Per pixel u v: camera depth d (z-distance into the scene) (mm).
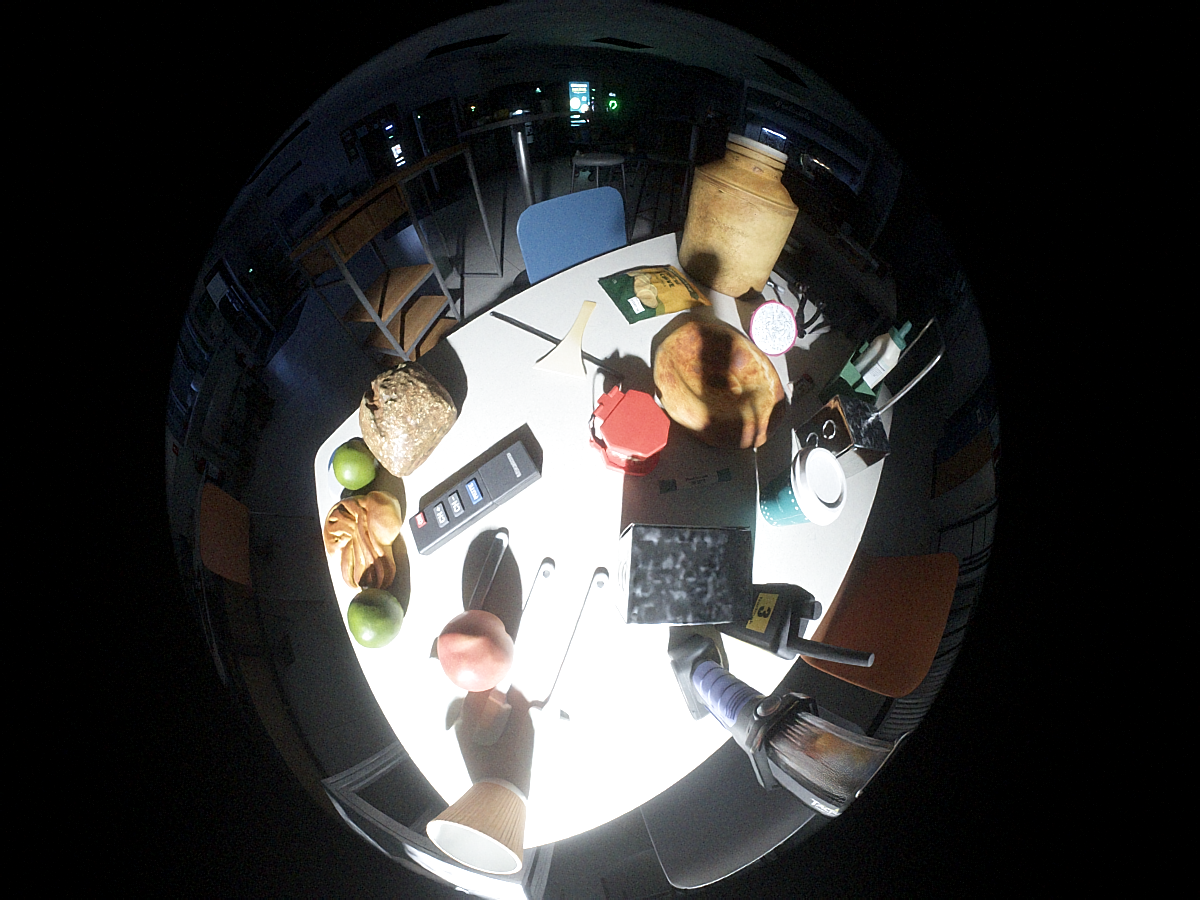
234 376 1176
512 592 270
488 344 417
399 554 287
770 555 267
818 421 273
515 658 234
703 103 3566
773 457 317
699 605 166
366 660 226
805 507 200
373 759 241
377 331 1231
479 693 223
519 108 2515
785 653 133
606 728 205
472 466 331
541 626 255
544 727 201
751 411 297
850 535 260
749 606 161
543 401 365
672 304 391
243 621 511
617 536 291
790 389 354
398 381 293
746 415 294
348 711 635
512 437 345
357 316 976
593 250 718
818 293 1686
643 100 3470
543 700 221
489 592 270
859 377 299
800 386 352
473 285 1712
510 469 302
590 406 358
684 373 344
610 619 256
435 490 320
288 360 1762
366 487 325
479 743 190
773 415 293
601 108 1836
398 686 217
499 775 176
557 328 422
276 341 2101
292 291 2498
